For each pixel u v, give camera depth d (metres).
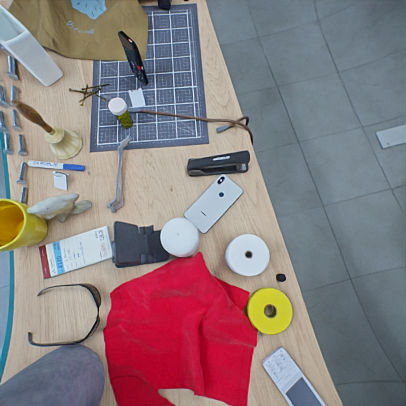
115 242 0.392
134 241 0.444
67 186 0.593
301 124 1.651
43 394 0.372
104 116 0.636
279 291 0.510
